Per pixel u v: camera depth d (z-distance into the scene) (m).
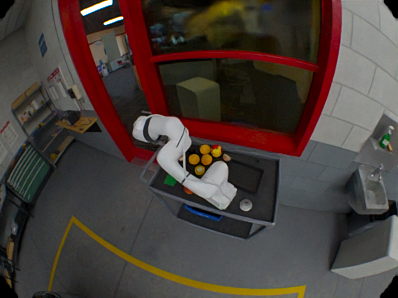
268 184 0.767
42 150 1.930
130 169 2.048
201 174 0.873
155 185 0.855
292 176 1.029
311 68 0.512
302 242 1.046
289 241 1.100
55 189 1.843
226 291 0.862
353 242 0.612
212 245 1.232
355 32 0.199
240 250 1.153
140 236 1.340
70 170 2.167
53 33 0.671
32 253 0.762
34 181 1.601
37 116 1.856
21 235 0.901
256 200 0.713
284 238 1.139
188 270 1.062
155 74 0.944
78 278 0.816
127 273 1.013
